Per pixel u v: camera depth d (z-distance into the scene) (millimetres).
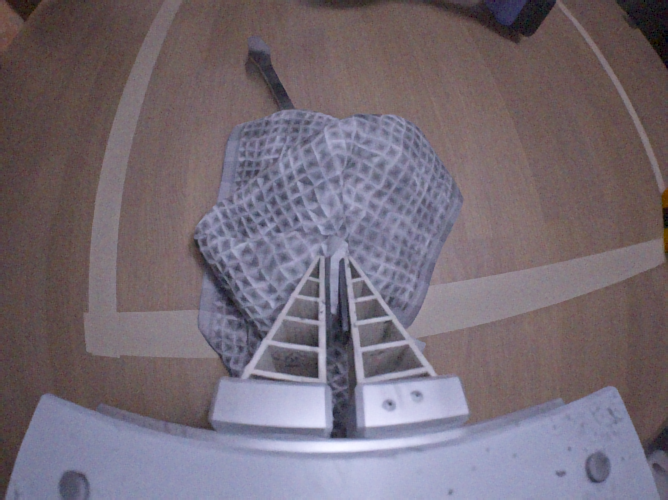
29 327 139
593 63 214
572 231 164
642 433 126
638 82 224
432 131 174
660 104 221
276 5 201
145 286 150
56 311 143
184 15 201
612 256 161
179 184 163
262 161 151
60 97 182
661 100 225
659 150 195
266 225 128
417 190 132
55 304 144
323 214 110
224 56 186
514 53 200
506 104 183
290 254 106
